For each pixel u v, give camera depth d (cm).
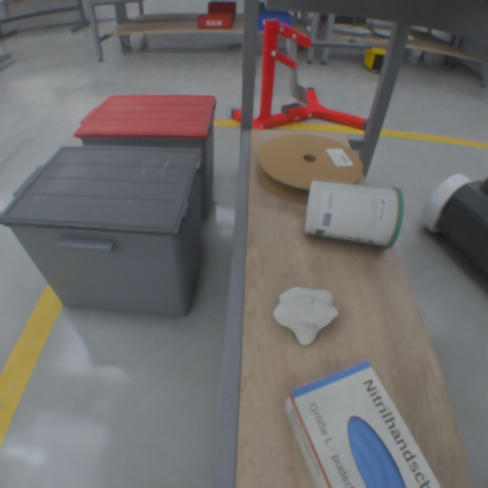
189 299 77.2
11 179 121.5
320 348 49.8
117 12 271.7
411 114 174.6
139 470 53.6
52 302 79.3
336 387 39.2
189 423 59.9
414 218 105.4
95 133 81.8
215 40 303.0
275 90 193.8
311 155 85.2
